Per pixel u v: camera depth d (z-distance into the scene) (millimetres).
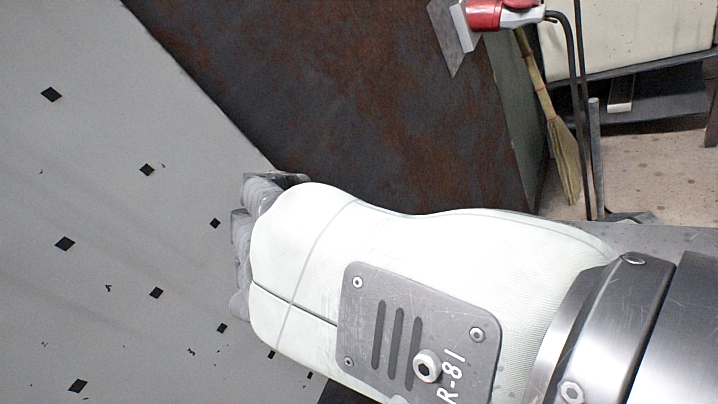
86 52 227
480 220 75
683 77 1424
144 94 255
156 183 261
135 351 250
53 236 214
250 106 352
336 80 458
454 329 65
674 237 452
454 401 67
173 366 271
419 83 646
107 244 236
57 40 215
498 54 1059
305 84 413
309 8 418
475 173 894
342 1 468
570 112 1637
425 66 666
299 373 377
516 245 68
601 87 1645
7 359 198
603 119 1494
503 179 1105
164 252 266
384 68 551
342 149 468
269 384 345
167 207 268
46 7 211
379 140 539
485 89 959
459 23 751
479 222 74
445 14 726
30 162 206
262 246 100
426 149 669
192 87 283
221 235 304
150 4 277
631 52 1223
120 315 243
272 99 374
